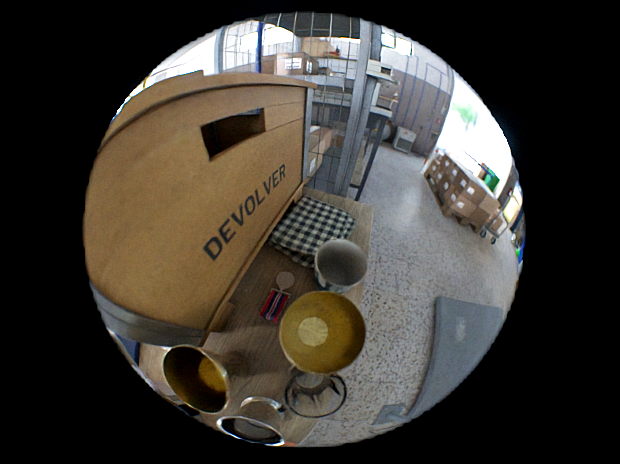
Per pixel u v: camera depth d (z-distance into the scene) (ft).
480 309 1.964
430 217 4.593
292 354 0.396
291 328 0.548
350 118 1.051
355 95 0.881
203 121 0.287
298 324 0.683
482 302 2.281
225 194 0.494
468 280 2.880
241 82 0.287
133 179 0.175
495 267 3.036
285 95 0.564
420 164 8.312
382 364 1.890
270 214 0.929
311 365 0.380
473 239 4.022
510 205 4.961
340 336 0.547
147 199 0.226
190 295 0.433
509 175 4.202
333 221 1.193
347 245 0.758
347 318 0.523
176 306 0.367
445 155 4.864
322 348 0.575
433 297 2.698
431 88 5.294
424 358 1.795
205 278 0.504
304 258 0.992
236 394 0.439
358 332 0.440
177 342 0.345
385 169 6.712
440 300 2.395
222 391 0.351
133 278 0.210
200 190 0.380
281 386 0.511
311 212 1.245
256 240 0.854
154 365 0.374
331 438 0.729
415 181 6.334
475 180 3.324
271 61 0.909
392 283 2.991
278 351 0.641
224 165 0.437
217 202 0.468
